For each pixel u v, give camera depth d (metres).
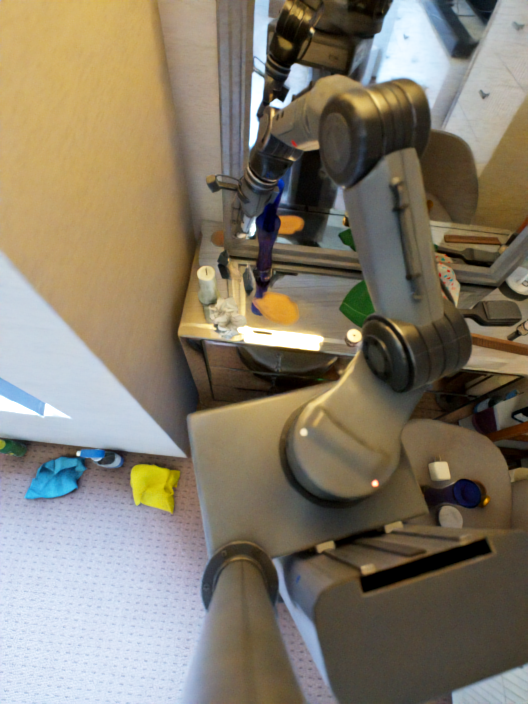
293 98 0.511
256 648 0.151
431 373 0.416
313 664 1.371
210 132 0.896
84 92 0.466
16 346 0.575
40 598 1.404
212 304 1.019
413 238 0.386
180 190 0.987
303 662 1.372
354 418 0.443
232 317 0.992
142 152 0.684
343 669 0.268
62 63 0.414
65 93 0.426
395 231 0.383
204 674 0.136
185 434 1.505
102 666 1.333
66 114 0.433
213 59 0.750
